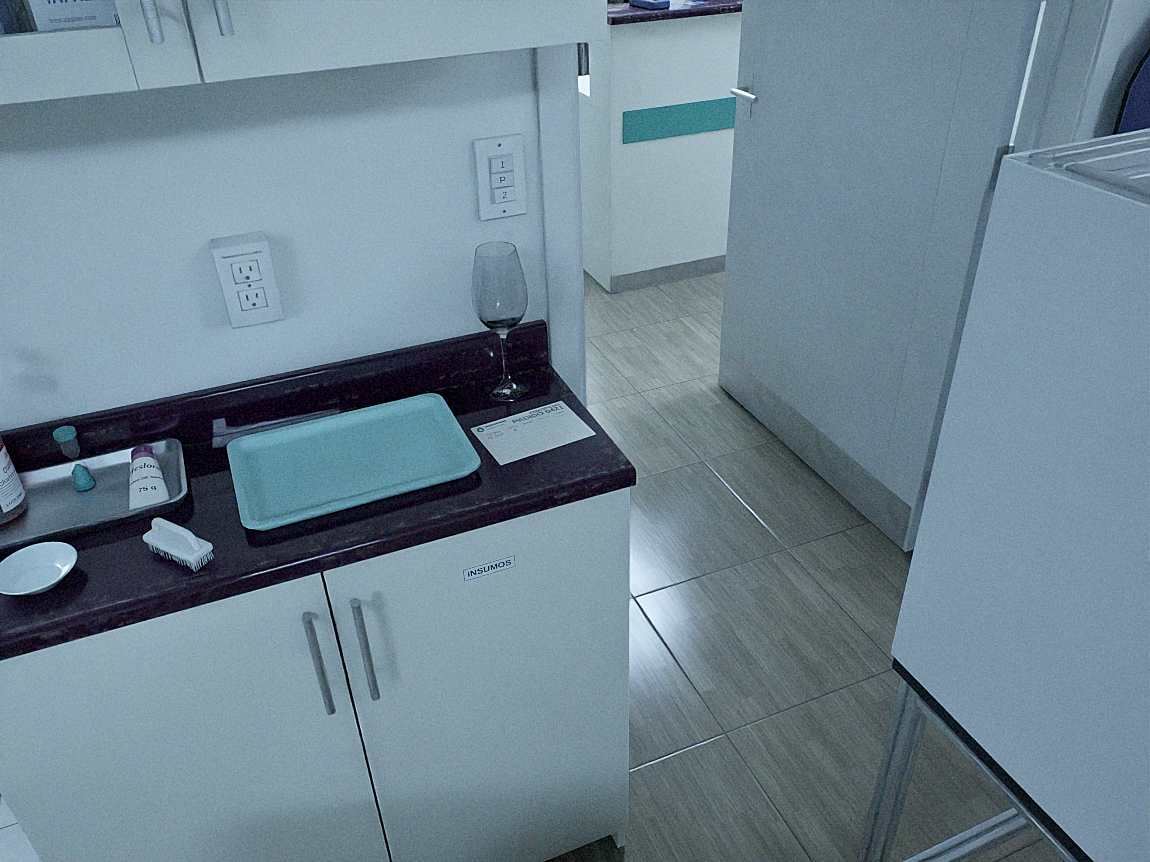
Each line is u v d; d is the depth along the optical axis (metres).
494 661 1.311
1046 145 1.757
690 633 2.177
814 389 2.605
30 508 1.169
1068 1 1.630
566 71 1.261
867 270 2.265
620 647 1.404
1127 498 0.772
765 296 2.734
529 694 1.376
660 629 2.191
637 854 1.708
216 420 1.292
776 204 2.568
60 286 1.158
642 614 2.235
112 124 1.091
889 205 2.136
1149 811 0.829
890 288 2.201
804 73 2.316
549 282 1.416
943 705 1.072
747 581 2.323
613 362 3.312
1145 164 0.841
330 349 1.343
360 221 1.266
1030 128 1.781
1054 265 0.783
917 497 2.291
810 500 2.597
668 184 3.647
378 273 1.314
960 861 1.475
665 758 1.884
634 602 2.271
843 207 2.295
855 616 2.209
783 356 2.718
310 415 1.346
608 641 1.386
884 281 2.215
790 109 2.405
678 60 3.402
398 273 1.325
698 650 2.131
